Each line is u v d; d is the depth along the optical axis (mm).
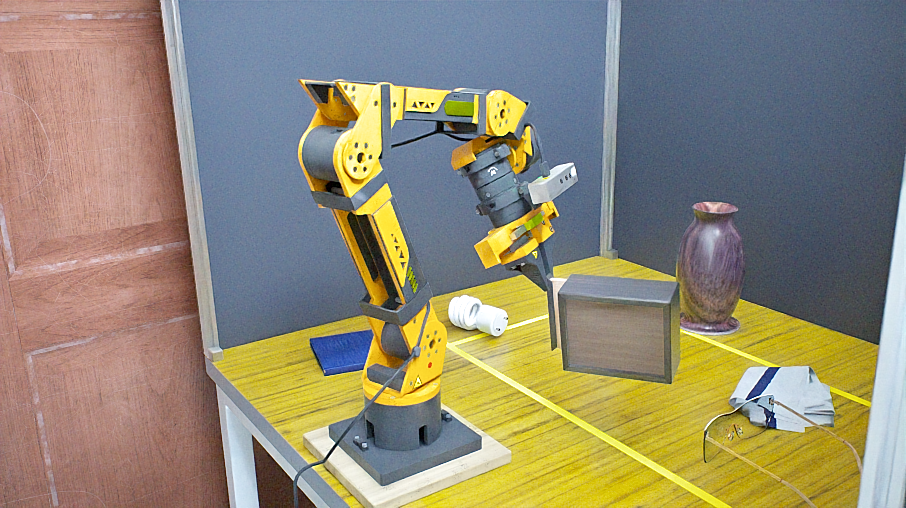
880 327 1322
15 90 1259
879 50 1243
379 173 878
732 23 1444
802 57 1347
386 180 888
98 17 1303
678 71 1561
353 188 854
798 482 969
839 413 1123
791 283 1442
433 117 927
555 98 1636
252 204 1337
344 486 976
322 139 845
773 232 1453
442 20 1453
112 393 1451
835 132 1324
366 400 998
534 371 1264
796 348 1326
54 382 1393
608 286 1033
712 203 1402
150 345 1471
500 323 1378
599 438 1072
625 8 1642
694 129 1555
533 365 1285
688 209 1602
